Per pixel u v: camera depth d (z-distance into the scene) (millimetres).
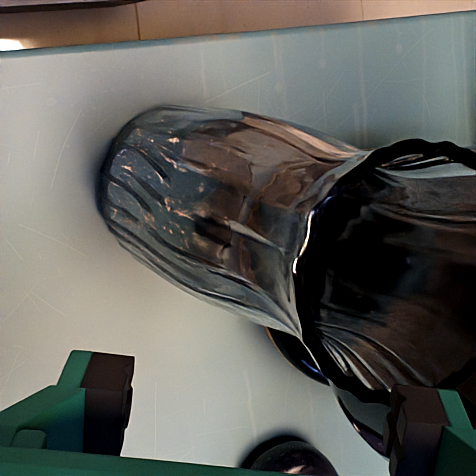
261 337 414
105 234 375
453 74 430
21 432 152
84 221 370
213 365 406
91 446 176
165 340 394
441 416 175
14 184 356
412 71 421
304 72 398
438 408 178
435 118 431
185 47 374
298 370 425
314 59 399
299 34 394
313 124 405
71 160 363
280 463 403
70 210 367
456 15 425
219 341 405
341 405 324
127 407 185
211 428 412
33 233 362
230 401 413
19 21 1192
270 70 391
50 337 373
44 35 1208
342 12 1381
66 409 166
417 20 417
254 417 420
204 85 380
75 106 360
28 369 372
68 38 1221
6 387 370
